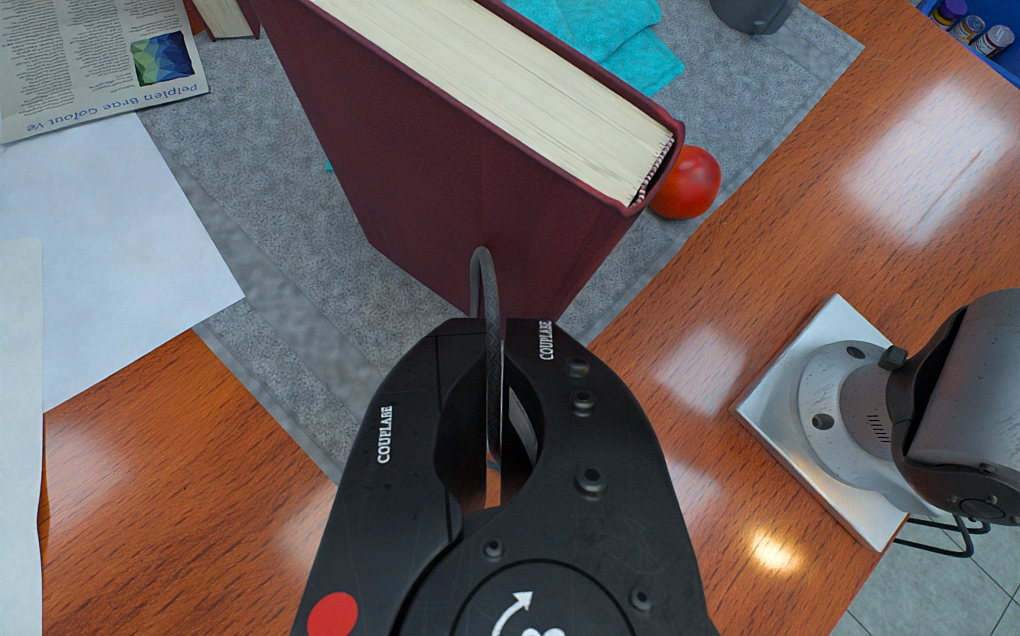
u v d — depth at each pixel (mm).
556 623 68
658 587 73
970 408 228
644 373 349
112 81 367
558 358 125
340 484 87
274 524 300
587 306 355
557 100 139
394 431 98
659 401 345
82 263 330
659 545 79
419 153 170
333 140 214
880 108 440
